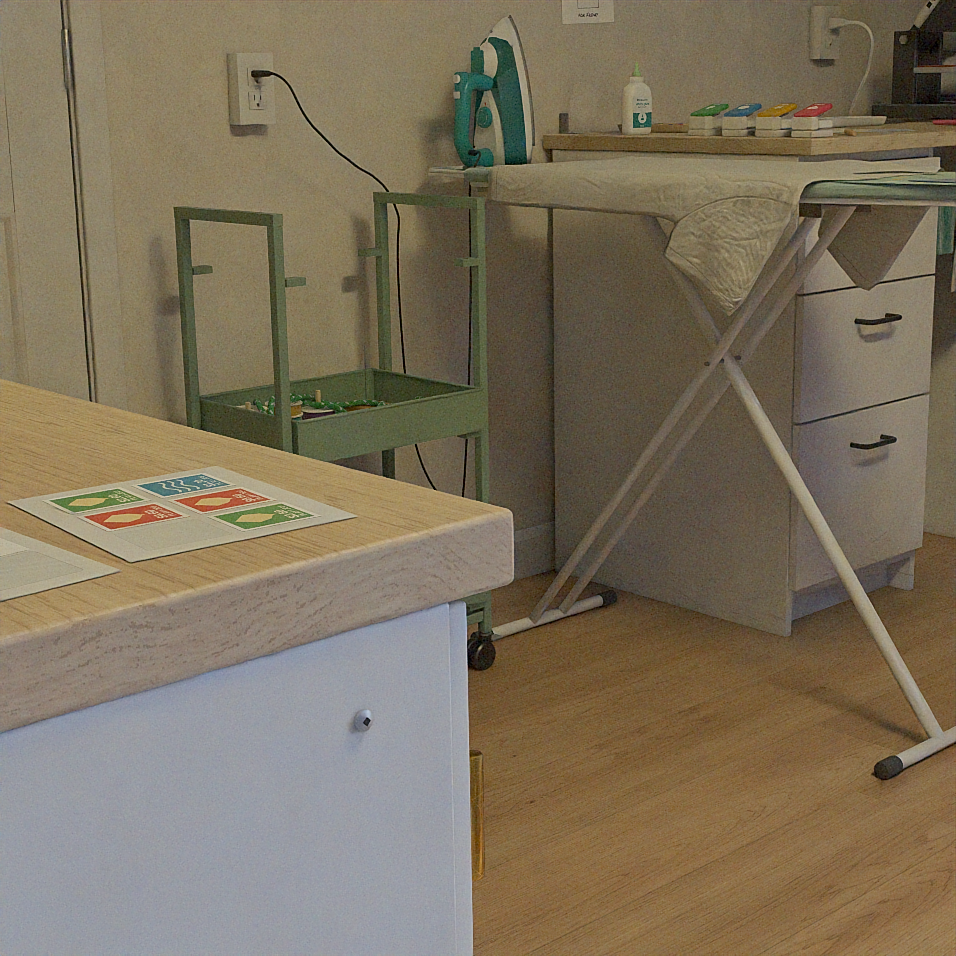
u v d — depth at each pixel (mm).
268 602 512
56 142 2576
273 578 512
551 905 2063
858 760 2482
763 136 2922
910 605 3199
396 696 558
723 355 2648
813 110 2858
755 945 1959
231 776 516
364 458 3098
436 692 570
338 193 2957
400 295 3093
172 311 2765
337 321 3002
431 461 3213
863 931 1986
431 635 564
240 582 504
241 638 508
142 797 495
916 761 2458
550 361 3390
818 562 3032
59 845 478
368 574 538
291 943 544
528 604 3247
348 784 550
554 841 2236
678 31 3489
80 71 2569
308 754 536
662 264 3098
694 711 2685
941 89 3875
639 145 3084
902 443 3156
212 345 2829
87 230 2623
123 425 733
